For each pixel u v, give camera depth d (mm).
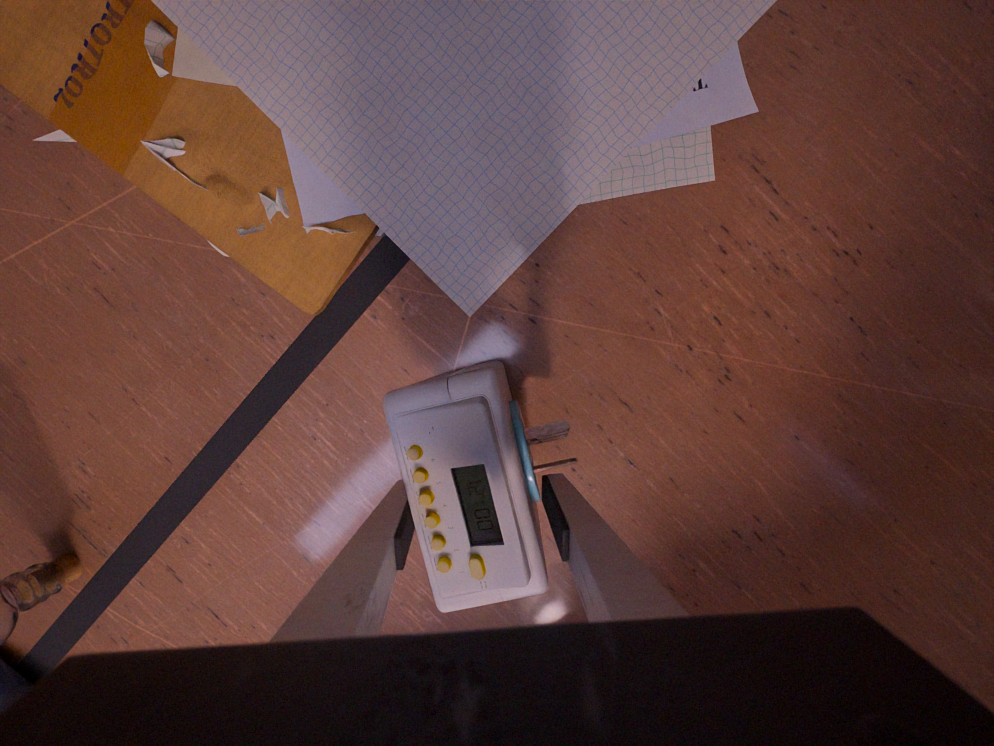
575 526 95
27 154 176
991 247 153
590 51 153
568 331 166
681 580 172
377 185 161
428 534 104
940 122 151
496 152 158
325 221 164
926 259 155
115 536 188
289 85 160
